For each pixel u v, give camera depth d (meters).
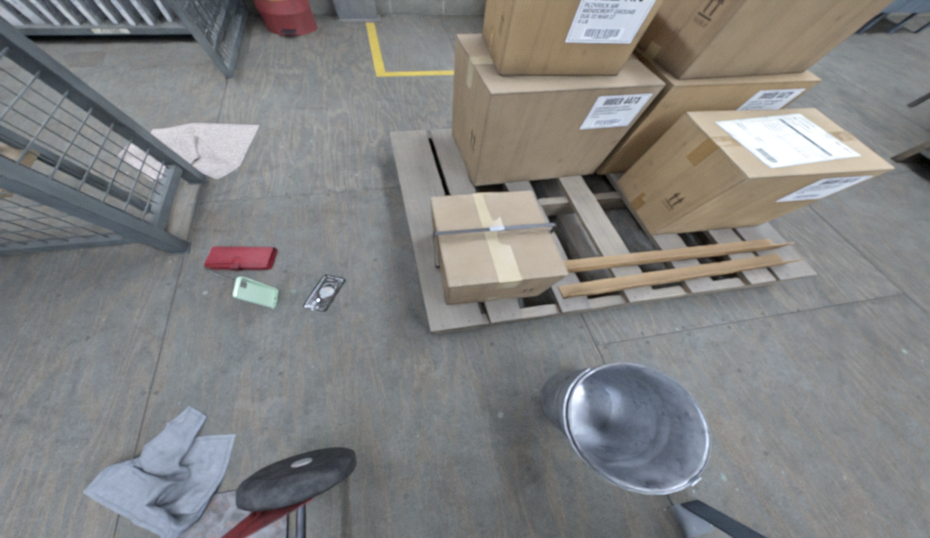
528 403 0.734
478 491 0.639
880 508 0.668
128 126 0.781
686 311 0.892
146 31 1.412
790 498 0.667
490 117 0.671
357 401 0.713
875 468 0.709
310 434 0.673
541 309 0.754
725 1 0.558
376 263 0.910
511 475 0.657
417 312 0.838
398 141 1.025
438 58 1.568
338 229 0.966
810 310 0.921
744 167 0.612
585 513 0.631
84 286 0.816
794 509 0.657
